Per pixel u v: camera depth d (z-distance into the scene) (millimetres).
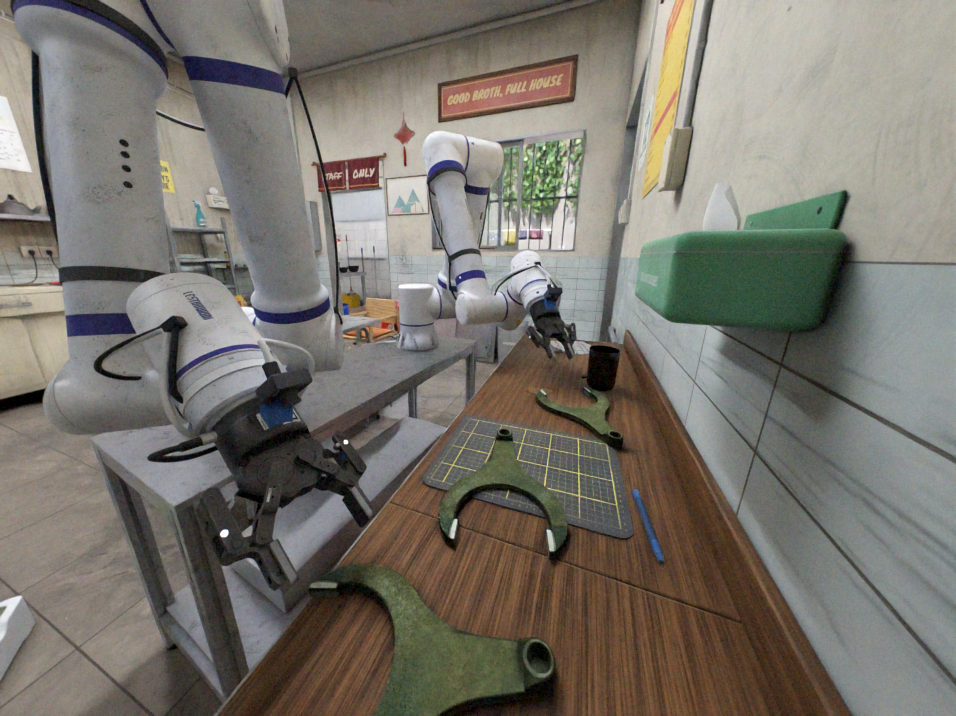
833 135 264
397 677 245
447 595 313
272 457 301
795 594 252
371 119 3190
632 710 236
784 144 332
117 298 386
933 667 159
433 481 467
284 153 535
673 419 543
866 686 191
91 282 375
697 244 263
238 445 285
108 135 384
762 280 253
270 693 243
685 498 442
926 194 186
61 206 371
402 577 320
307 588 877
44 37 364
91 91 376
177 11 409
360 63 3078
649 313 887
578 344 1187
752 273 254
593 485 462
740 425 357
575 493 446
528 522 400
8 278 2326
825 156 270
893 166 208
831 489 229
